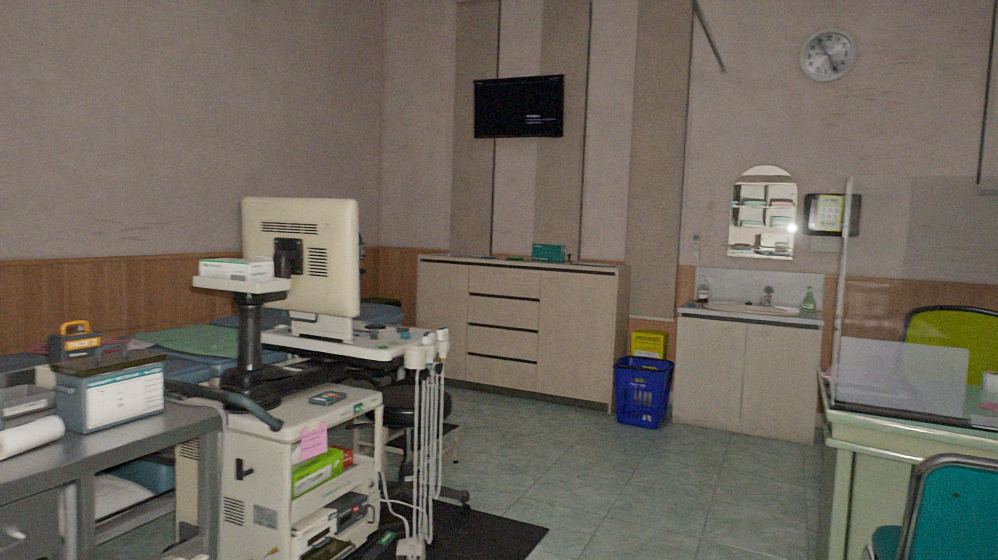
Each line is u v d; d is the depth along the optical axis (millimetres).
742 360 3832
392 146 5324
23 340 2940
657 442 3688
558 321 4302
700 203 4305
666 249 4394
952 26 3658
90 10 3120
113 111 3260
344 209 1828
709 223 4289
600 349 4189
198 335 2740
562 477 3132
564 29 4611
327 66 4703
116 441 1202
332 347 2032
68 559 1859
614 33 4481
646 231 4445
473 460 3308
